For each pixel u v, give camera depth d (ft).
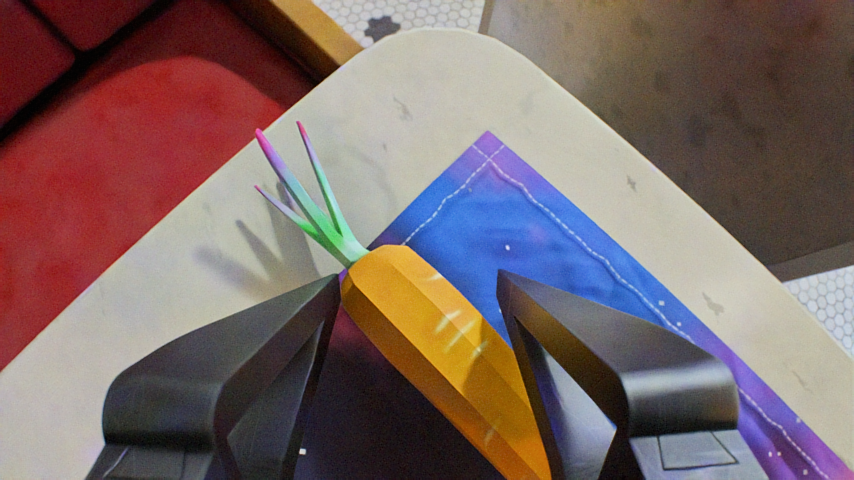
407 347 0.417
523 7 1.783
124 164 1.543
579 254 0.540
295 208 0.546
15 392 0.481
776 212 1.195
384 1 3.565
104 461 0.220
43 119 1.579
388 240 0.537
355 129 0.573
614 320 0.310
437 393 0.419
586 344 0.276
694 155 1.378
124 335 0.502
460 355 0.410
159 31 1.683
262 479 0.321
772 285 0.541
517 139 0.577
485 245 0.539
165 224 0.536
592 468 0.322
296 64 1.809
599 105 1.680
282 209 0.507
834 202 1.018
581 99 1.760
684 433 0.229
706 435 0.227
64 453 0.468
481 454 0.482
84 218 1.491
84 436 0.473
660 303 0.528
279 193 0.550
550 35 1.726
